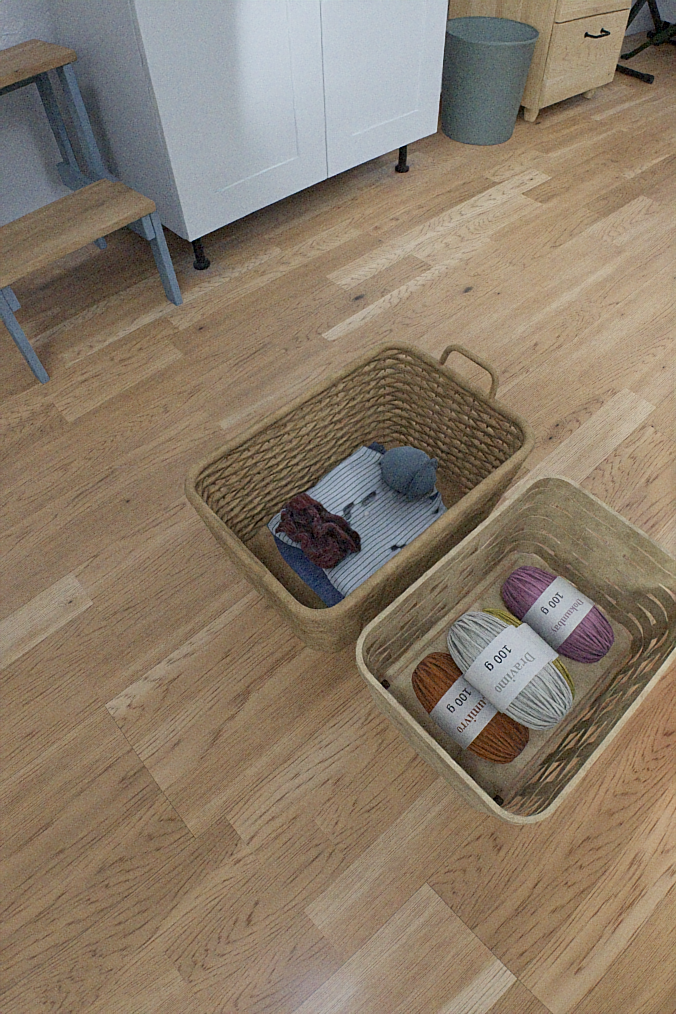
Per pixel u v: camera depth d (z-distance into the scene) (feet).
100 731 2.321
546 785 1.885
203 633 2.559
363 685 2.411
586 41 5.018
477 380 3.414
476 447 2.661
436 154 5.096
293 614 1.930
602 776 2.169
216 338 3.691
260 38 3.114
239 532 2.720
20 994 1.754
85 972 1.816
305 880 2.001
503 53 4.451
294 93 3.493
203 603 2.642
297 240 4.311
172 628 2.576
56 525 2.906
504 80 4.661
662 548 2.118
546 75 5.015
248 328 3.738
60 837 2.084
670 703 2.317
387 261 4.124
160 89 2.919
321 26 3.290
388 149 4.354
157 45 2.748
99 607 2.642
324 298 3.896
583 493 2.275
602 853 2.010
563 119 5.581
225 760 2.252
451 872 2.002
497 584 2.641
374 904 1.950
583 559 2.490
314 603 2.610
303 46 3.301
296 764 2.238
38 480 3.074
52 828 2.102
